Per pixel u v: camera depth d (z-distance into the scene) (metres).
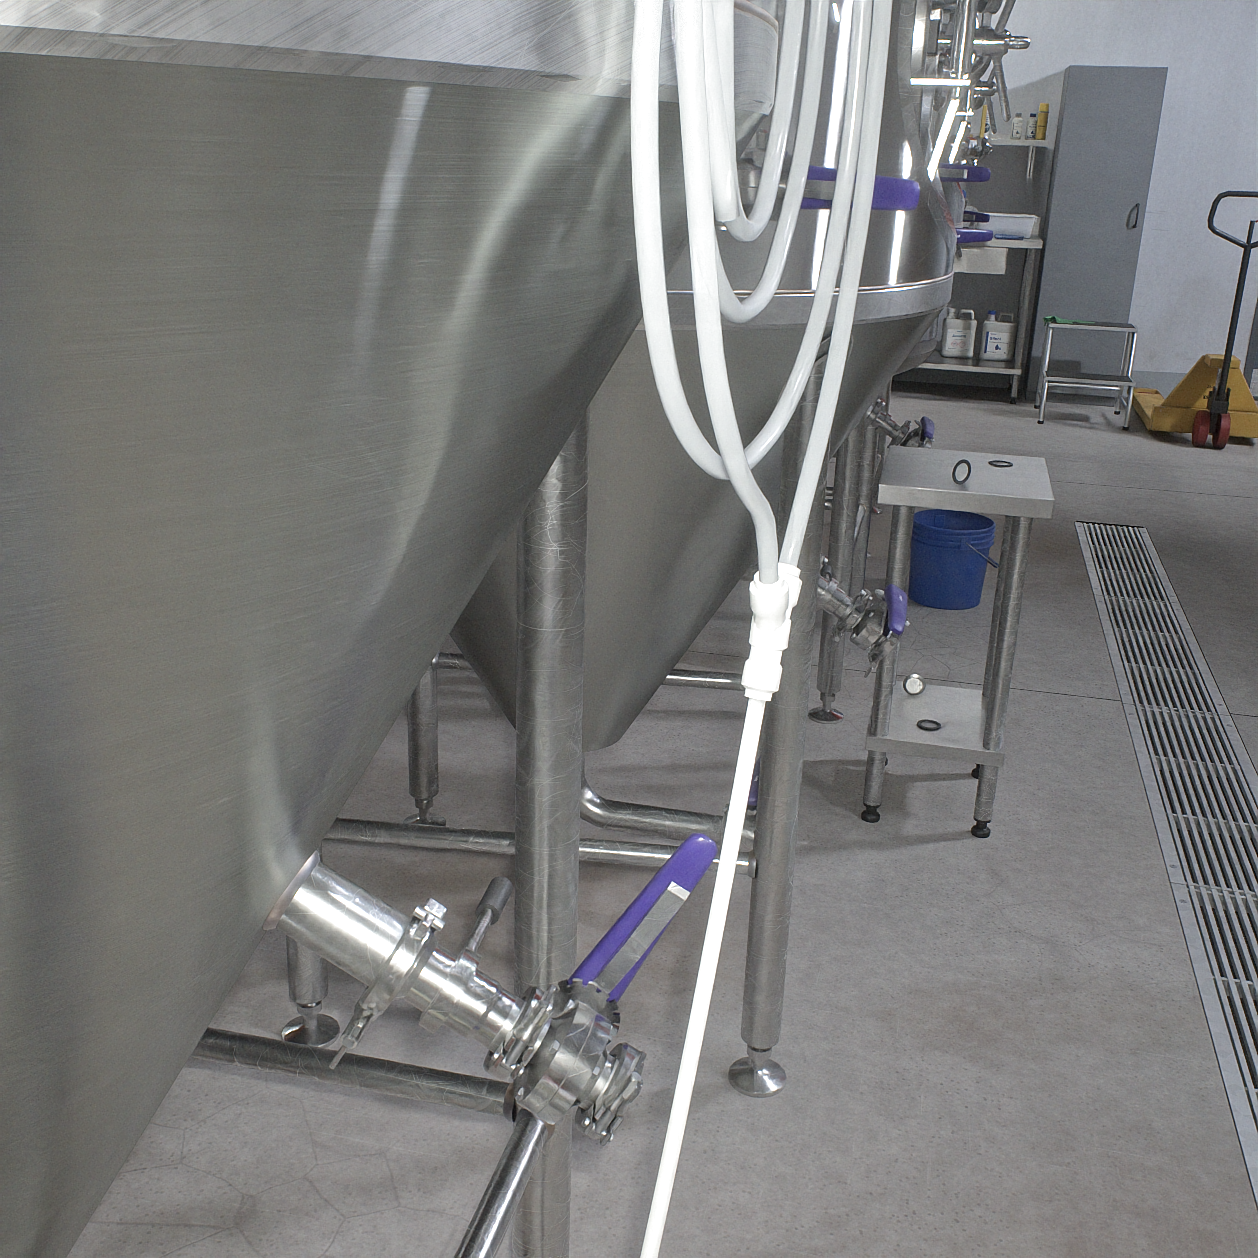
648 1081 2.082
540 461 0.731
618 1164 1.912
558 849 1.249
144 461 0.463
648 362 1.608
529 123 0.474
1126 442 6.879
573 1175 1.889
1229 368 6.652
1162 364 8.093
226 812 0.679
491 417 0.609
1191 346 8.026
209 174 0.397
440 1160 1.907
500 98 0.454
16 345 0.401
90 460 0.449
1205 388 6.862
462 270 0.506
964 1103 2.062
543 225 0.527
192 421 0.464
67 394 0.424
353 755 0.786
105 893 0.651
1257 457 6.641
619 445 1.708
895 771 3.149
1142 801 3.050
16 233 0.376
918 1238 1.804
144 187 0.387
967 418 7.346
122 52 0.355
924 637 4.022
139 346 0.427
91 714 0.545
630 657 2.070
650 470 1.752
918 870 2.721
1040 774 3.163
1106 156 7.402
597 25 0.479
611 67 0.491
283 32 0.381
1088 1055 2.183
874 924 2.526
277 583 0.564
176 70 0.367
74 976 0.690
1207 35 7.505
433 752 2.746
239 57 0.375
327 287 0.460
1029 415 7.494
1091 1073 2.140
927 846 2.816
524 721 1.212
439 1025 0.881
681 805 2.949
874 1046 2.184
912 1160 1.942
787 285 1.607
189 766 0.620
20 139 0.357
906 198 1.050
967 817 2.945
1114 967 2.422
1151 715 3.571
